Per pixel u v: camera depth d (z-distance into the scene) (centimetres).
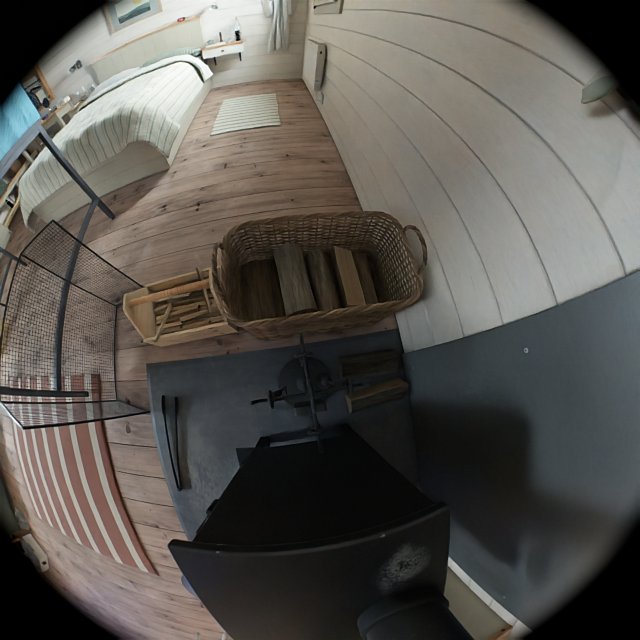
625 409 8.4
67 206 83.2
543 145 16.7
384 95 53.5
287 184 106.2
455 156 38.1
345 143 104.4
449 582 32.4
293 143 118.5
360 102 71.8
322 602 12.2
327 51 80.1
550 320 23.6
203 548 14.2
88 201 92.2
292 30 100.1
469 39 13.7
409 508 21.2
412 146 52.3
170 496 60.4
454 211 45.4
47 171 48.4
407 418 79.0
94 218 92.6
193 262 89.4
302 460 47.7
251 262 72.6
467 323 48.9
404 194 65.4
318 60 84.6
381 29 32.3
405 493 25.2
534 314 26.9
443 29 16.2
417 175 55.3
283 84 158.3
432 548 15.6
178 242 91.7
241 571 13.3
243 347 81.8
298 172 109.7
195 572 12.1
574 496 11.9
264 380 78.7
